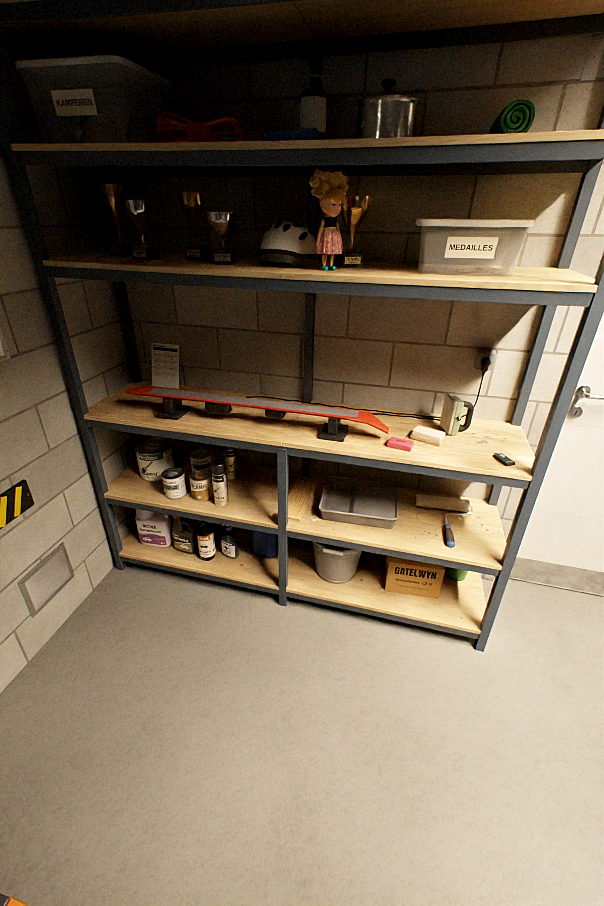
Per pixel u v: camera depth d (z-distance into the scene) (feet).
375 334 5.825
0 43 4.437
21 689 5.554
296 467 7.200
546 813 4.496
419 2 3.697
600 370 5.440
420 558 5.612
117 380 6.842
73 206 5.558
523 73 4.287
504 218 4.861
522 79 4.308
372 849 4.217
